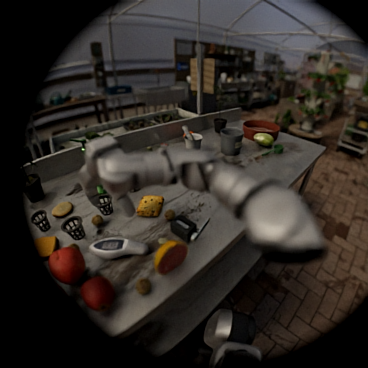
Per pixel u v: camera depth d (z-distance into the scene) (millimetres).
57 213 476
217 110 4743
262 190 209
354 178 2332
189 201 585
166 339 669
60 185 611
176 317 757
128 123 1544
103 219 496
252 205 197
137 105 3492
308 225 167
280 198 189
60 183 621
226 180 249
